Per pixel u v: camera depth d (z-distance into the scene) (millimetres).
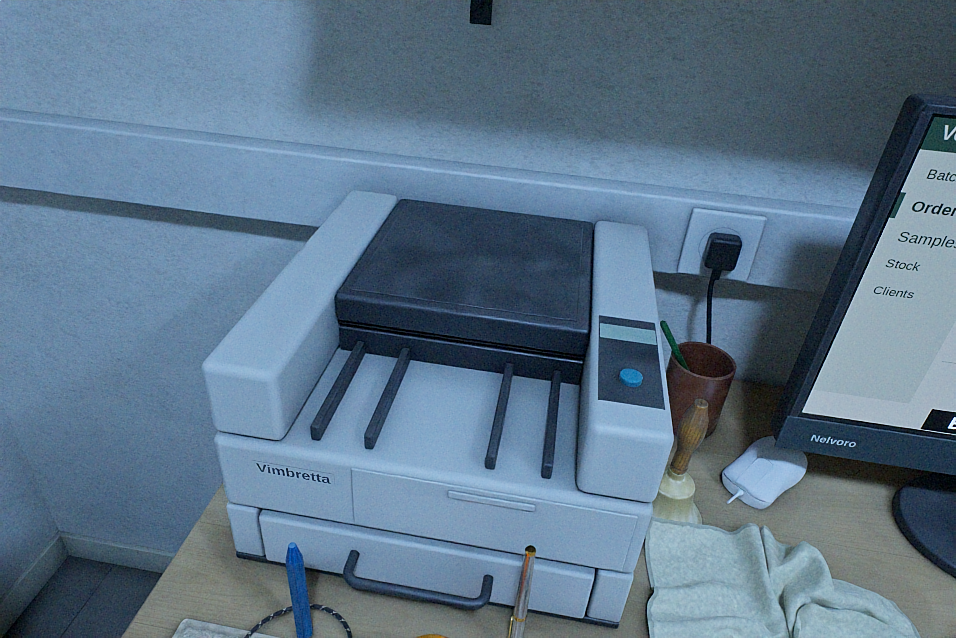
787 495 734
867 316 579
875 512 721
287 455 529
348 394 587
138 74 827
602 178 802
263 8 758
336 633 567
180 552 625
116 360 1110
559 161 799
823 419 648
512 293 617
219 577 605
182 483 1263
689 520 670
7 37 829
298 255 648
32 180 892
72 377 1151
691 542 665
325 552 584
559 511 510
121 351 1097
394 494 531
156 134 831
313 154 807
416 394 593
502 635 575
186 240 953
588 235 736
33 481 1328
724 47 702
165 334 1060
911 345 587
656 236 789
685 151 768
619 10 699
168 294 1013
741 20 686
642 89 739
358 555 575
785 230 759
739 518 702
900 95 699
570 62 736
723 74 717
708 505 714
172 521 1336
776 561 630
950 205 517
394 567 580
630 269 666
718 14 686
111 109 859
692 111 743
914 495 727
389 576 588
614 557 529
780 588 625
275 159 816
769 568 627
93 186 881
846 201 769
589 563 538
